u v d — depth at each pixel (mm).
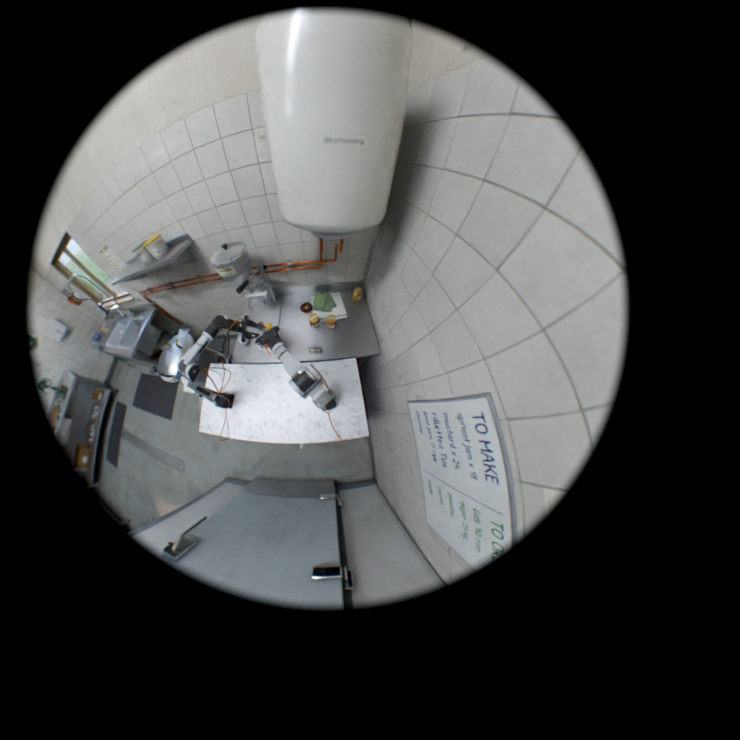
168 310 1169
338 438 576
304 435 585
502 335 186
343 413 654
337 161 225
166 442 853
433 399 393
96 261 426
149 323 994
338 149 204
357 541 256
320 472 936
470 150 150
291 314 1052
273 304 1096
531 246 111
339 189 277
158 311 1155
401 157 392
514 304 160
